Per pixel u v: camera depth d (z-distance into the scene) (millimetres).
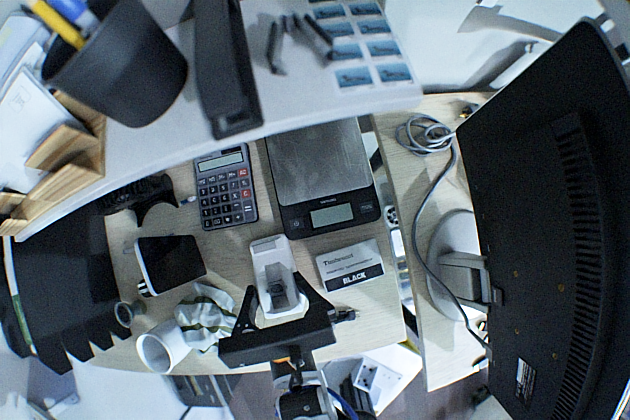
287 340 225
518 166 184
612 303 89
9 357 148
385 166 437
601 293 92
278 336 231
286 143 389
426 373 413
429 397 1135
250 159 418
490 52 300
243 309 332
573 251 126
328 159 389
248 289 356
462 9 203
